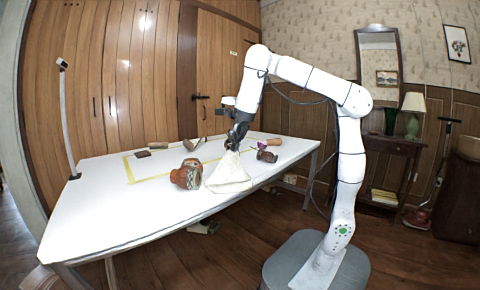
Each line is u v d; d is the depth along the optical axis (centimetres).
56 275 32.6
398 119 96.5
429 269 29.5
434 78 61.3
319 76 35.6
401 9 64.5
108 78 85.9
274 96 199.2
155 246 90.5
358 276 38.2
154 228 33.0
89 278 48.0
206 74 145.1
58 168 66.1
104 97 86.5
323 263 43.9
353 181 37.2
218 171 53.8
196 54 133.4
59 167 66.7
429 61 61.2
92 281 47.0
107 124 91.2
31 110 48.0
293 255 59.0
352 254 50.7
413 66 75.2
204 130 154.1
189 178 46.5
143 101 108.4
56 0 38.4
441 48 47.2
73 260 18.4
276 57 42.9
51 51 50.4
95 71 77.9
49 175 60.7
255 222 123.4
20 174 41.4
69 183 43.1
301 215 127.0
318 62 147.5
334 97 35.2
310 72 36.3
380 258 60.2
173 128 130.6
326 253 43.3
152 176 59.3
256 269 76.8
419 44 64.0
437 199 62.5
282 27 168.1
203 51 137.7
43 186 56.6
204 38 135.2
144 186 50.6
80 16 57.4
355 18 103.3
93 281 47.4
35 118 51.1
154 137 119.5
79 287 17.1
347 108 34.4
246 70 42.4
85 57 70.1
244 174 56.1
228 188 51.5
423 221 62.7
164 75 116.6
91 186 44.8
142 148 102.5
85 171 56.7
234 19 155.9
